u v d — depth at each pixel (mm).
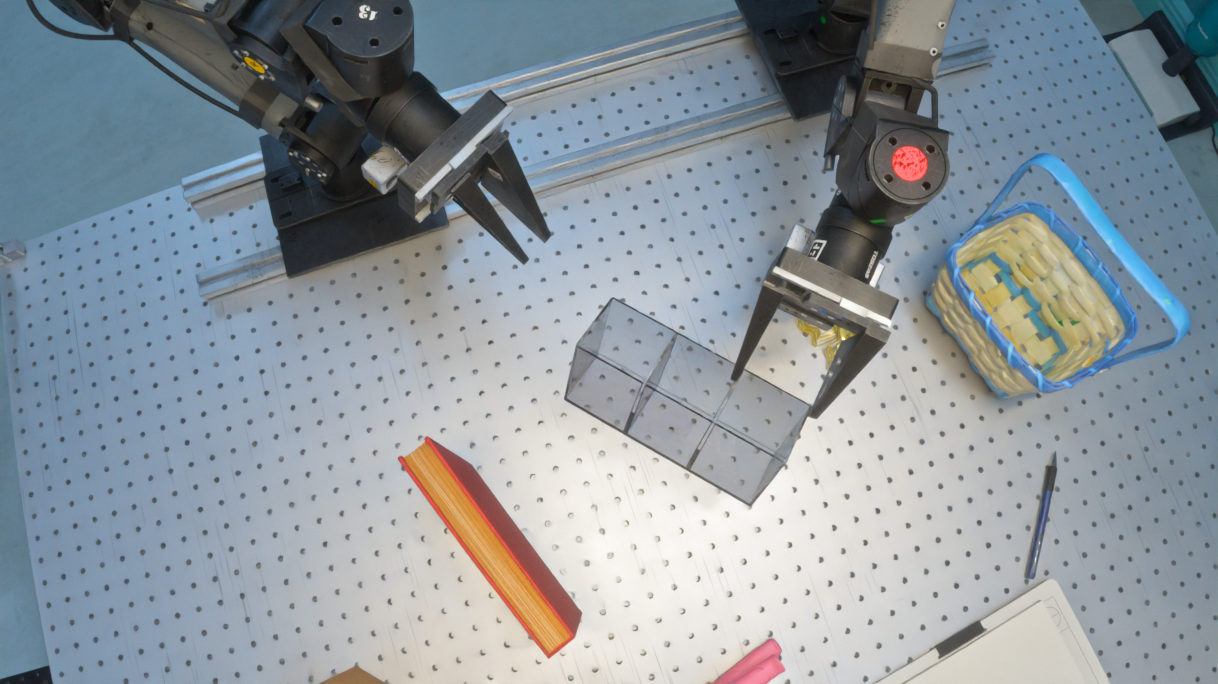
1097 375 809
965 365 813
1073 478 778
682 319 828
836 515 770
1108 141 892
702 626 741
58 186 1714
